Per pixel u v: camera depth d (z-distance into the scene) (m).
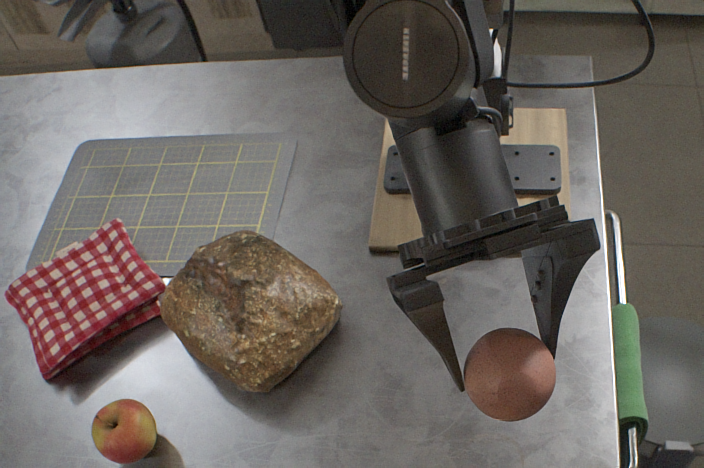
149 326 0.760
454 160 0.386
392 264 0.786
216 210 0.825
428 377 0.724
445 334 0.430
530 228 0.380
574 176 0.838
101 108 0.918
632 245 1.788
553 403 0.709
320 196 0.833
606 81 0.576
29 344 0.754
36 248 0.810
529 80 0.914
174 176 0.852
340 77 0.925
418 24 0.310
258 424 0.706
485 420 0.703
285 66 0.940
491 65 0.369
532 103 0.894
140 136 0.890
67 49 2.043
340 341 0.745
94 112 0.915
